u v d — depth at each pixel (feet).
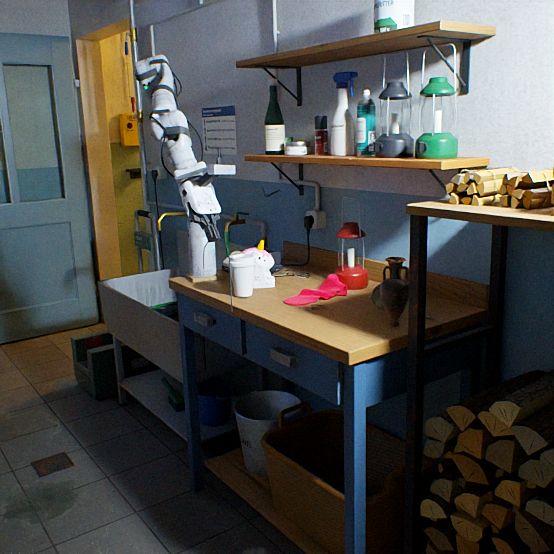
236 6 8.199
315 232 7.588
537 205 4.201
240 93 8.455
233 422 8.635
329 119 7.043
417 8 5.781
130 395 10.687
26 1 12.940
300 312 5.706
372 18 6.261
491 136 5.353
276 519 6.540
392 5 5.383
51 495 7.787
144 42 10.641
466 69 5.432
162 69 6.129
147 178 11.449
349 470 5.033
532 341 5.346
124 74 14.437
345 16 6.570
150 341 8.435
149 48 10.520
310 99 7.261
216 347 7.945
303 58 6.421
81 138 14.099
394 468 6.547
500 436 4.608
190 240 6.956
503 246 5.288
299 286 6.645
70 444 9.056
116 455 8.707
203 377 7.939
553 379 4.512
